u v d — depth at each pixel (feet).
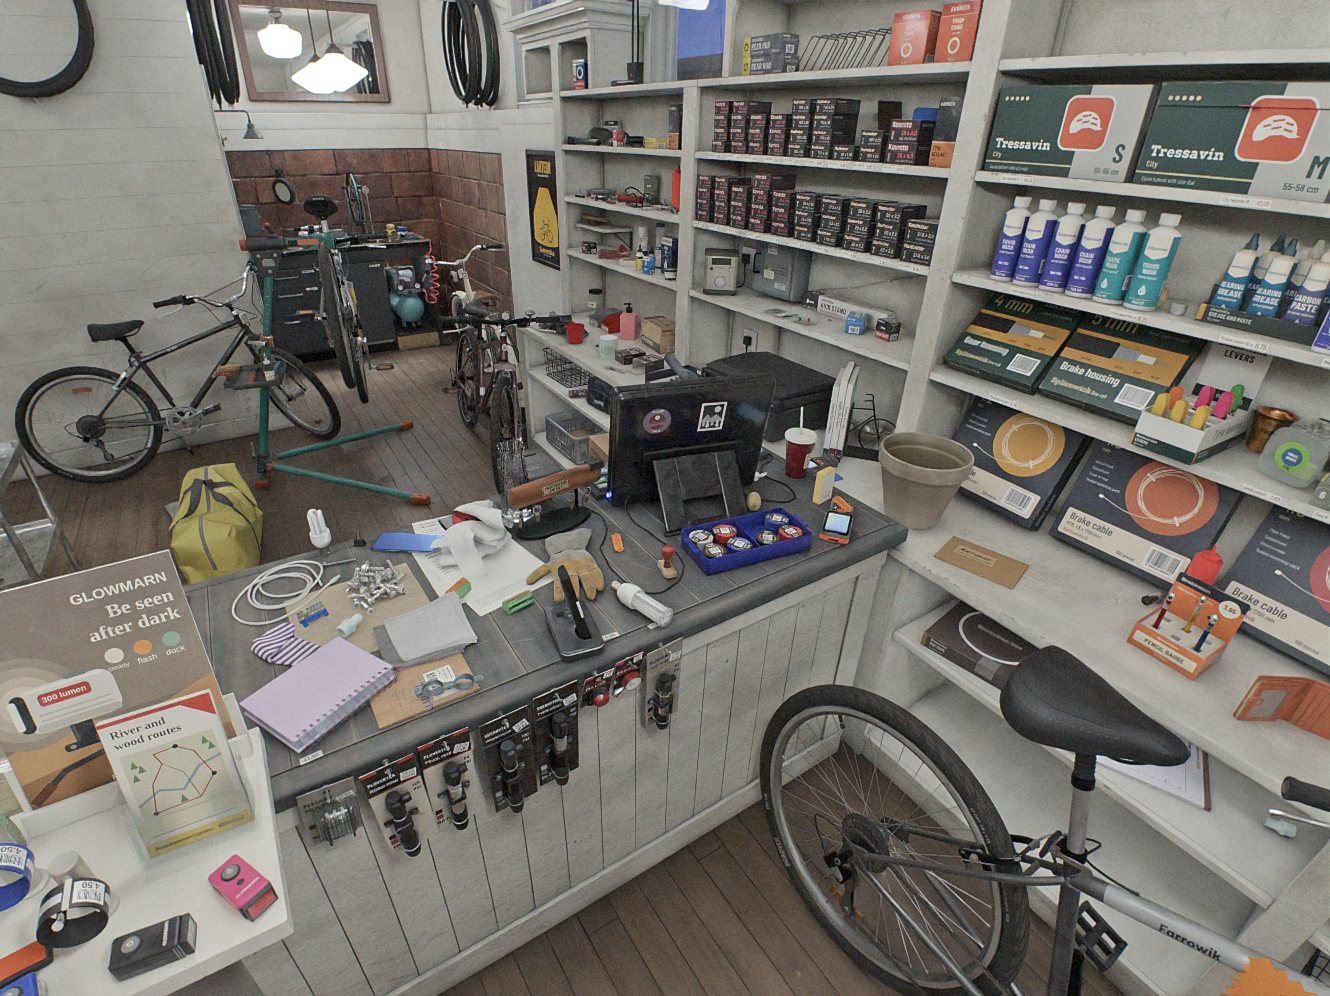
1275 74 3.998
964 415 6.788
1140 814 4.434
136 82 10.390
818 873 5.777
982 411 6.296
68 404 11.757
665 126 9.777
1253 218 4.434
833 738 6.737
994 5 4.706
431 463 12.709
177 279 11.886
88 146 10.405
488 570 4.858
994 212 5.686
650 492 5.621
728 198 7.852
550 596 4.612
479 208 16.753
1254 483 4.179
